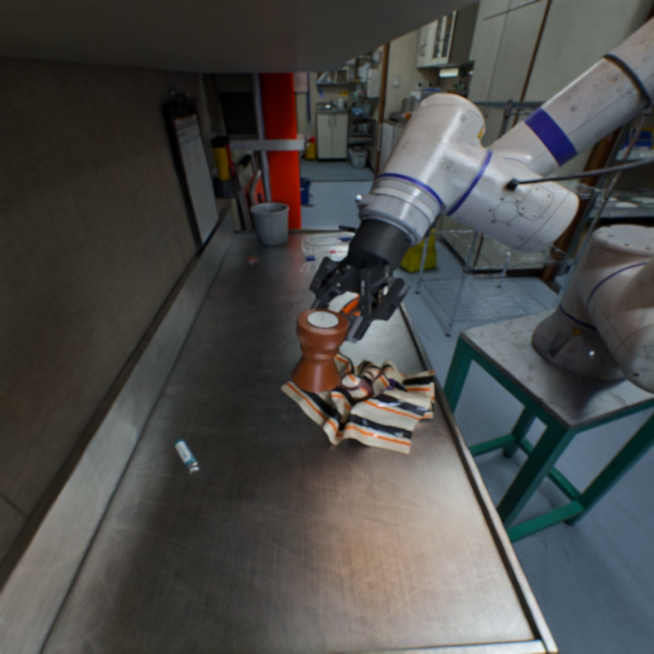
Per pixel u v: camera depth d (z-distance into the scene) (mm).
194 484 484
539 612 357
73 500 394
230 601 374
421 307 2300
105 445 457
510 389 746
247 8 121
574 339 720
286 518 446
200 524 440
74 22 148
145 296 633
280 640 348
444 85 4338
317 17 139
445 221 3064
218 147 1006
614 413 659
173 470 501
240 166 1435
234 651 341
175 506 459
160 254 702
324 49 279
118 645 345
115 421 482
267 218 1121
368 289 457
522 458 1378
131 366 542
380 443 533
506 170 452
